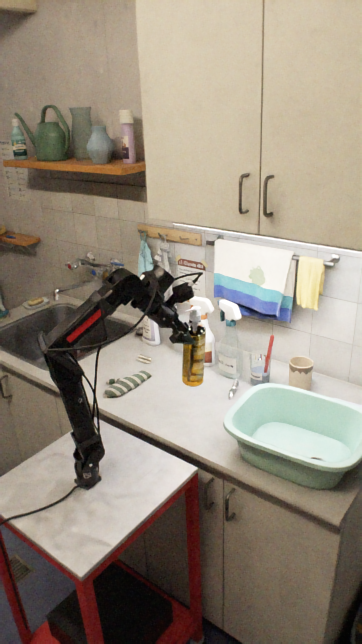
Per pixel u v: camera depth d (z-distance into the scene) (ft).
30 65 6.948
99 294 3.807
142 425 4.978
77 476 4.267
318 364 5.707
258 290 5.560
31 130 7.431
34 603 6.335
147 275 3.932
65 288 7.011
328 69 3.509
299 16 3.496
